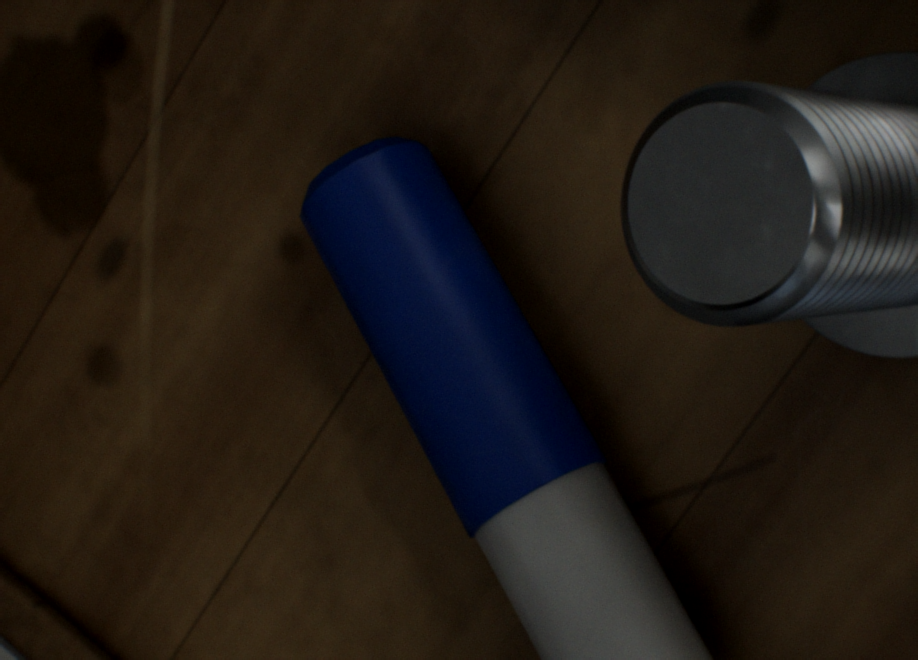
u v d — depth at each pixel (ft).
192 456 0.929
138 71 0.934
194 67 0.919
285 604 0.909
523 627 0.854
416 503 0.876
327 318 0.892
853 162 0.577
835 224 0.565
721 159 0.574
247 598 0.918
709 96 0.577
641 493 0.827
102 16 0.942
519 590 0.793
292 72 0.895
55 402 0.964
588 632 0.778
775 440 0.800
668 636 0.780
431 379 0.801
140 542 0.945
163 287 0.932
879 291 0.628
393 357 0.812
